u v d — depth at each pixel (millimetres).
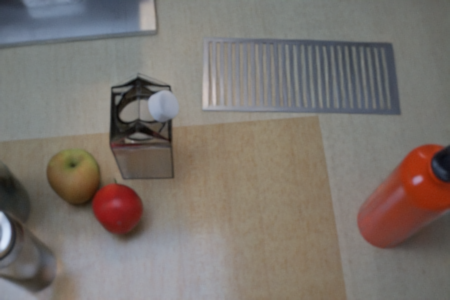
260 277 792
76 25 892
